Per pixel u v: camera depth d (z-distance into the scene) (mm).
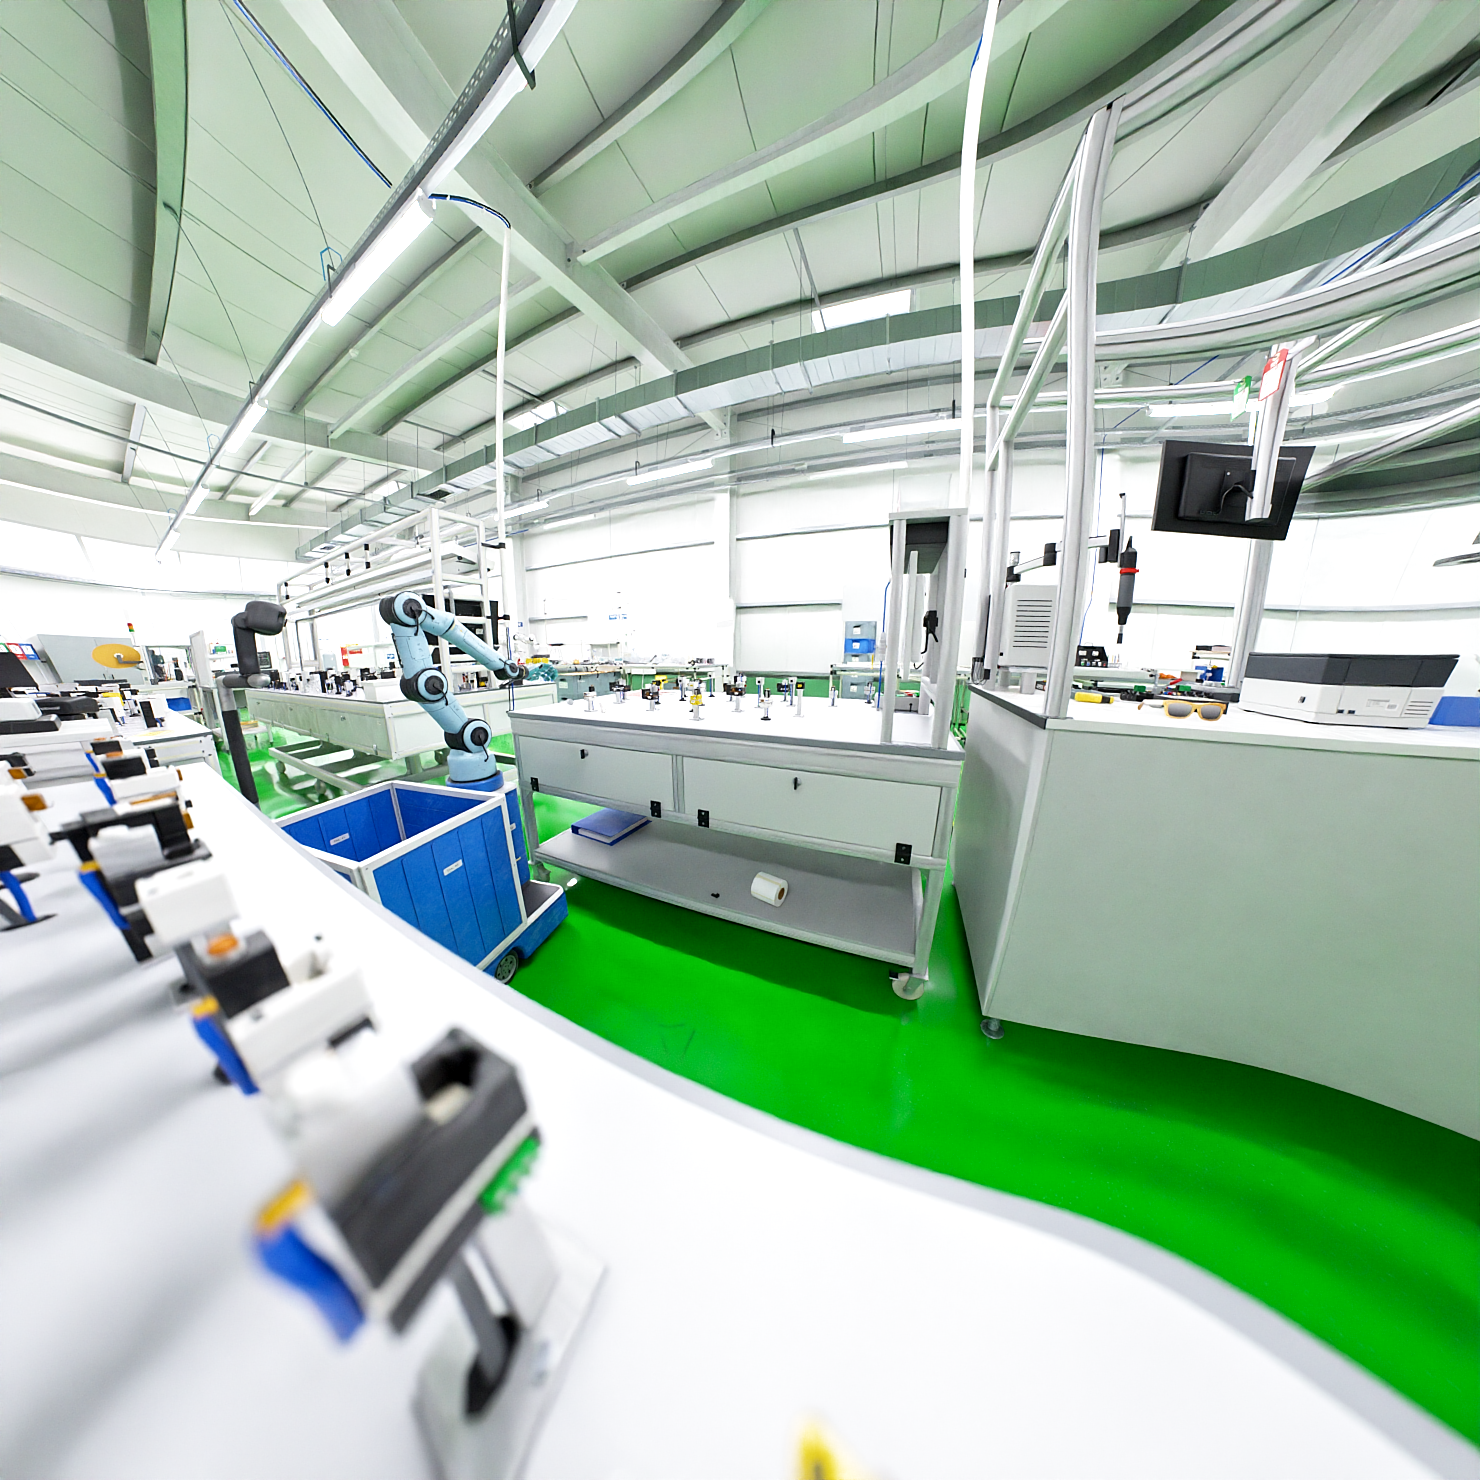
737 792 1263
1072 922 866
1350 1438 92
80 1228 119
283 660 9241
